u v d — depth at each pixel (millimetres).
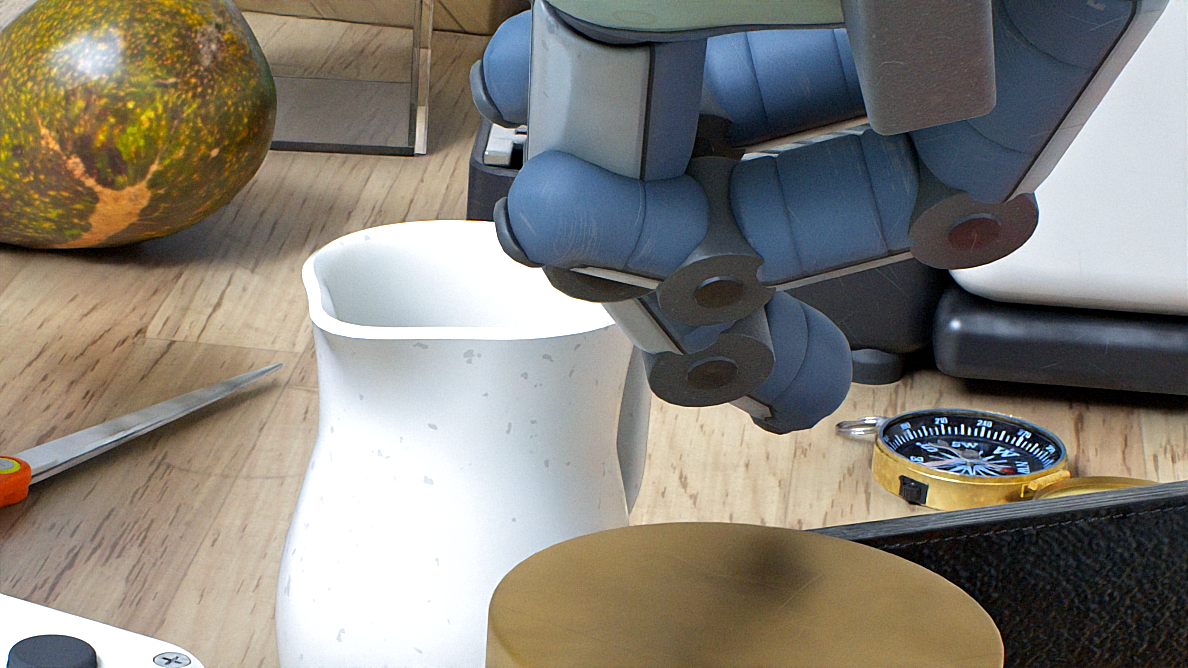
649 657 461
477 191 878
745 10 404
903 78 383
